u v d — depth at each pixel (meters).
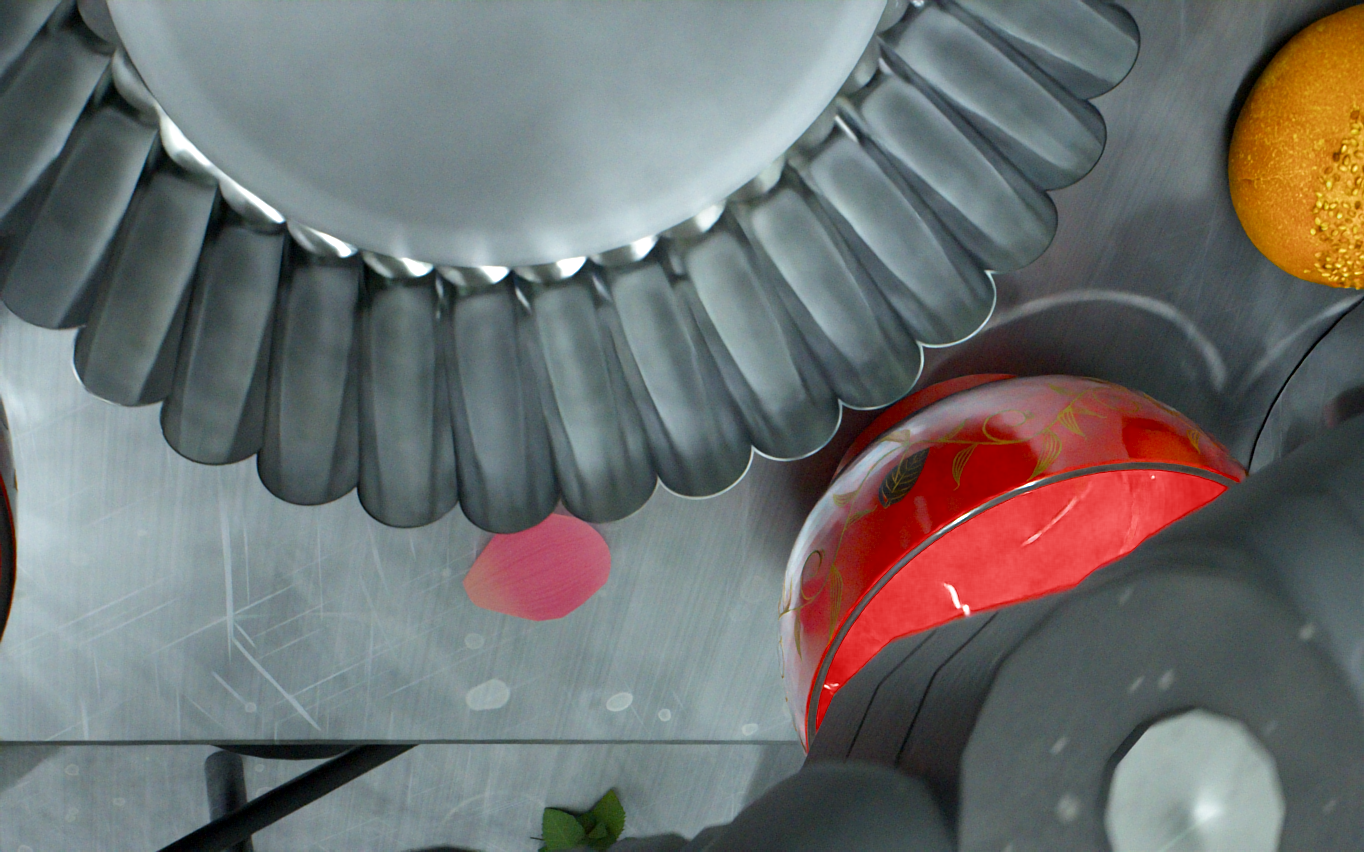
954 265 0.330
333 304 0.311
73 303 0.250
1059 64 0.304
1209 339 0.434
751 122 0.333
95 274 0.254
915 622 0.435
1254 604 0.059
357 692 0.401
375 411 0.310
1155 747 0.057
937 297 0.332
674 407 0.337
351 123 0.296
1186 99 0.375
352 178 0.305
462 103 0.303
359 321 0.311
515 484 0.321
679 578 0.419
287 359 0.299
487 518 0.315
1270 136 0.369
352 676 0.396
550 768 1.039
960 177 0.329
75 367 0.252
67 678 0.359
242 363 0.288
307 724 0.401
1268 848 0.059
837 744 0.065
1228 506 0.066
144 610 0.356
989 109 0.320
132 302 0.269
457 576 0.389
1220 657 0.058
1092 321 0.413
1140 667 0.057
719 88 0.325
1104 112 0.369
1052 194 0.380
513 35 0.298
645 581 0.415
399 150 0.305
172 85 0.275
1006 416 0.361
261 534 0.356
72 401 0.312
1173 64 0.366
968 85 0.323
